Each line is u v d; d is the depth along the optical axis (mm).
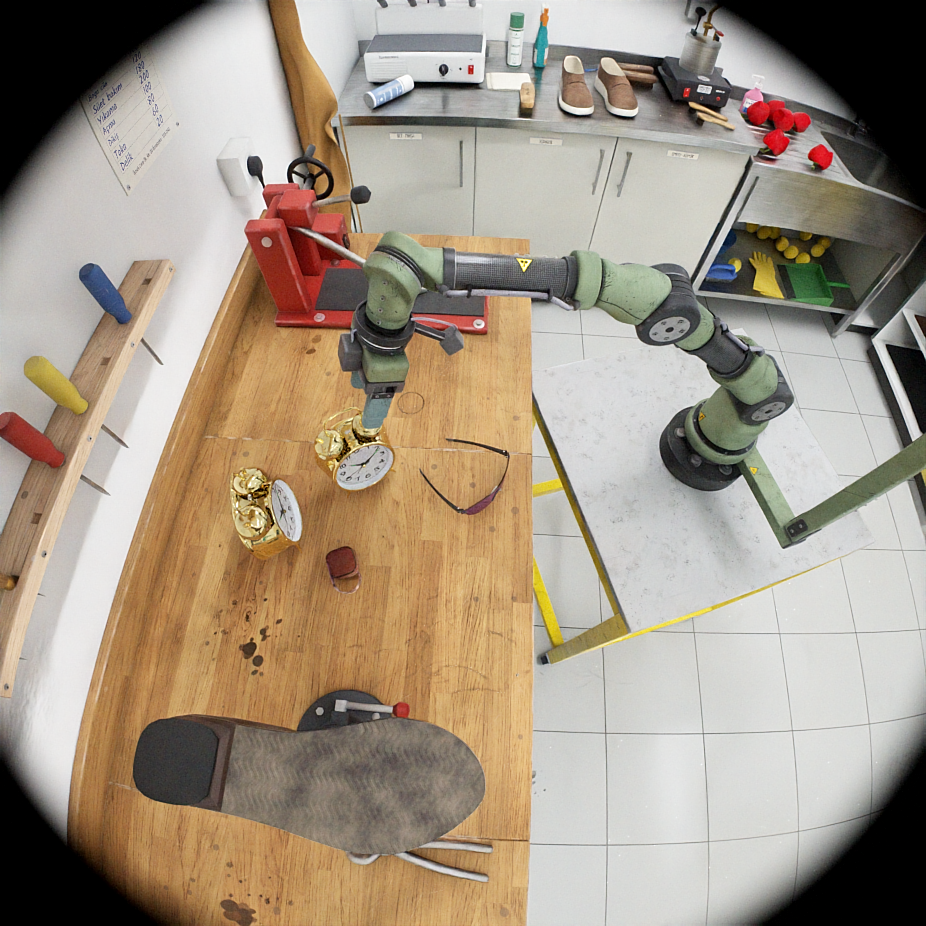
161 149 678
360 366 564
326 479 830
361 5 1494
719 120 1412
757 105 1526
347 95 1501
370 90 1515
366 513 802
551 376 996
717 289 2020
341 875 572
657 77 1519
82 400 530
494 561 765
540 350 2109
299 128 1177
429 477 832
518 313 1003
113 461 663
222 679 683
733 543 833
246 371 936
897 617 1571
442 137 1514
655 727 1442
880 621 1568
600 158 1501
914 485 1815
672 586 800
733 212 1652
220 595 739
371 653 703
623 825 1318
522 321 993
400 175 1649
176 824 591
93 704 597
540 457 1870
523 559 767
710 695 1480
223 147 865
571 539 1720
